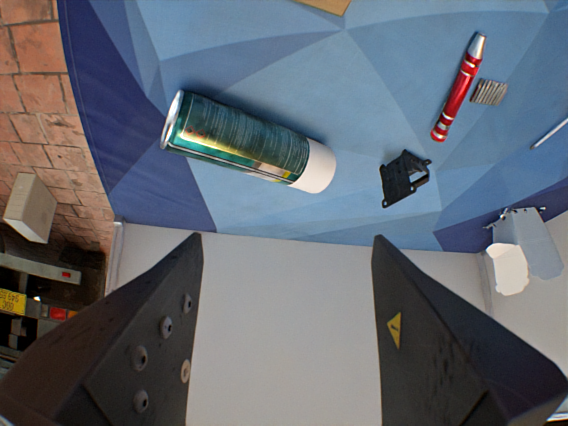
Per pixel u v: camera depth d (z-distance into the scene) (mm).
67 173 1563
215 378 498
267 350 554
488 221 610
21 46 683
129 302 60
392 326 77
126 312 56
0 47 635
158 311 67
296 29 206
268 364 543
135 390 52
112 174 392
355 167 402
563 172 382
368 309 666
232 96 276
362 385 581
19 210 1372
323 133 334
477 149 349
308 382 550
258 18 196
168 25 193
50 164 1444
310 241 687
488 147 342
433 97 270
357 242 706
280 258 646
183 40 209
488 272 846
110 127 300
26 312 1575
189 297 85
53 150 1327
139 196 460
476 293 822
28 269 1682
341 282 672
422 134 329
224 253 609
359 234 654
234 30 205
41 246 2973
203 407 466
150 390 59
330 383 563
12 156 1298
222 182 432
